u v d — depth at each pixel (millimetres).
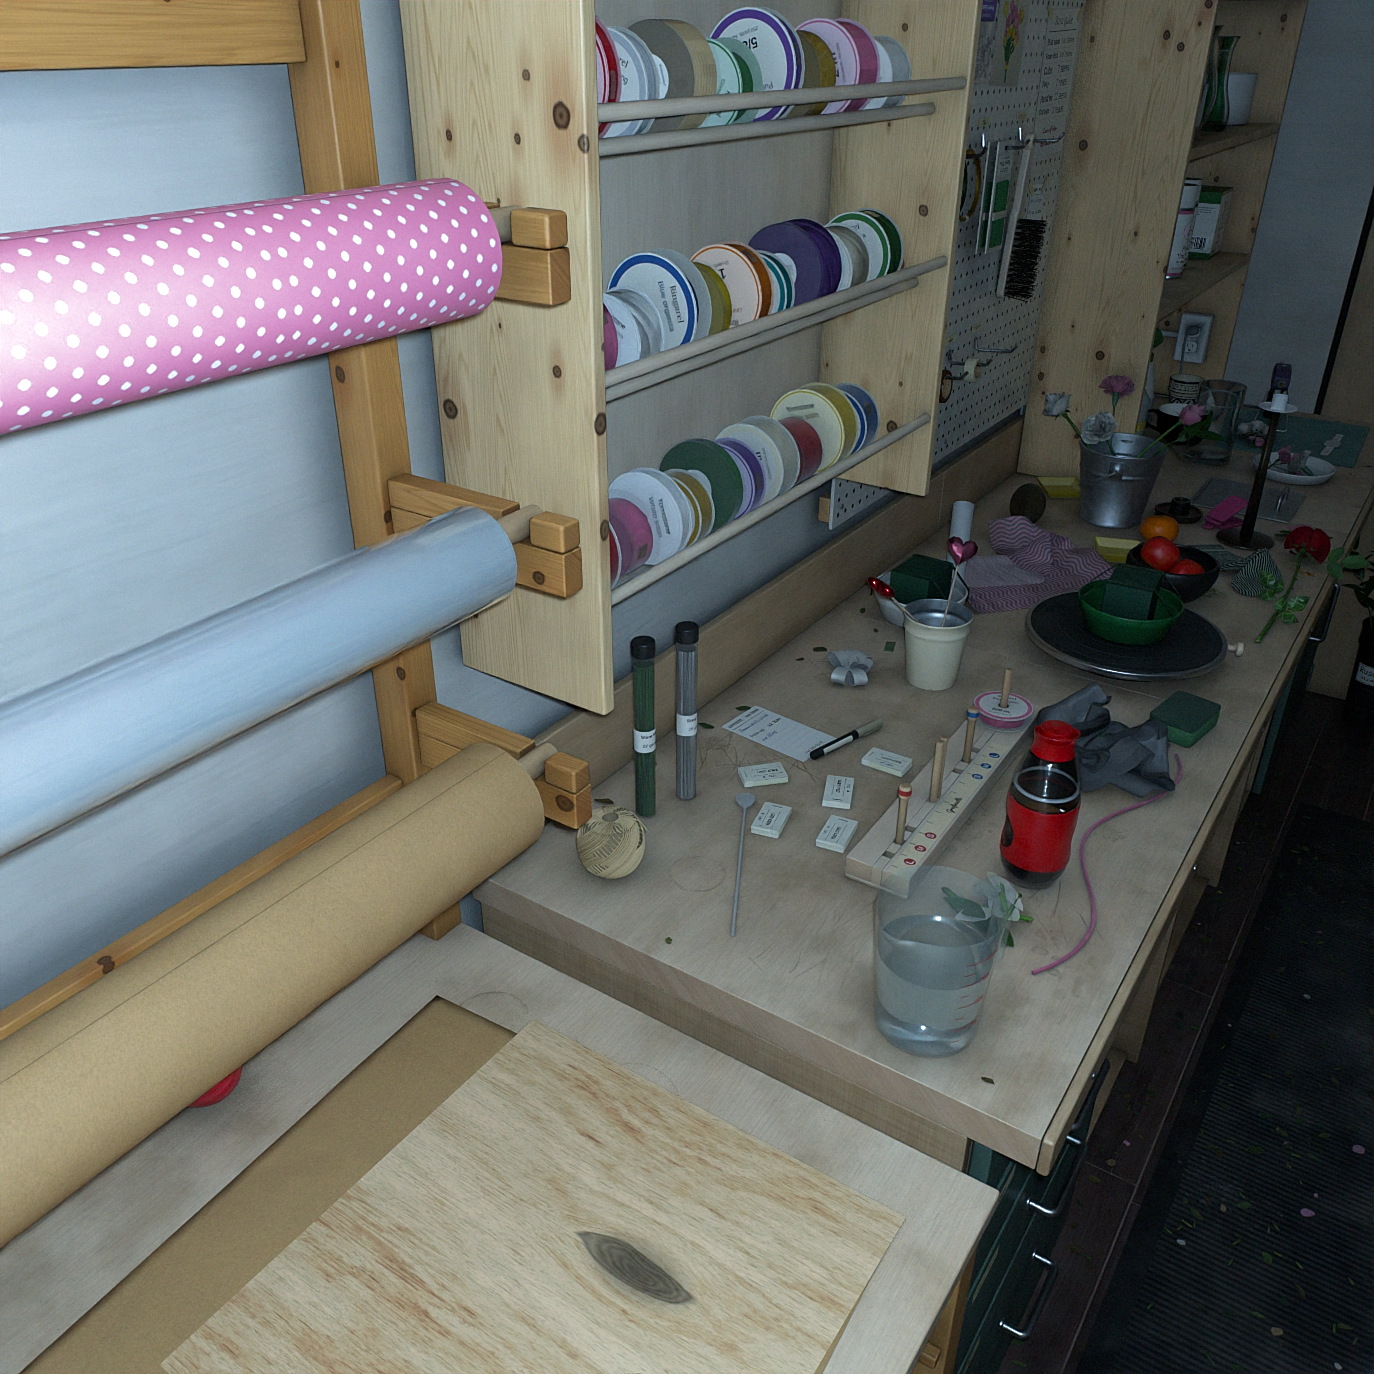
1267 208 3163
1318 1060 2329
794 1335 896
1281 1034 2388
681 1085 1107
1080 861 1408
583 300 989
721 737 1646
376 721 1200
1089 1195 2061
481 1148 1042
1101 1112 2085
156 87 838
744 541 1736
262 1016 816
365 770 1206
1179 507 2373
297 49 870
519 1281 932
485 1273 938
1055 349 2470
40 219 797
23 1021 906
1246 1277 1924
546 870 1386
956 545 1786
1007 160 1955
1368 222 3142
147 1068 751
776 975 1236
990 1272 1325
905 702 1734
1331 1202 2048
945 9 1452
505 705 1370
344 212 720
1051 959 1260
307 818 1157
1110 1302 1887
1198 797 1526
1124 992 1217
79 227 612
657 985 1274
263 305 668
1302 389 3291
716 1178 1017
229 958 810
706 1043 1267
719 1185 1010
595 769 1521
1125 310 2363
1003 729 1609
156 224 636
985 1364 1521
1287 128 3067
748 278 1265
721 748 1621
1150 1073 2302
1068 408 2504
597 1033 1163
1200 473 2632
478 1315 907
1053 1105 1090
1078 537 2298
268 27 847
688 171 1347
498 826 989
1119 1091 2262
